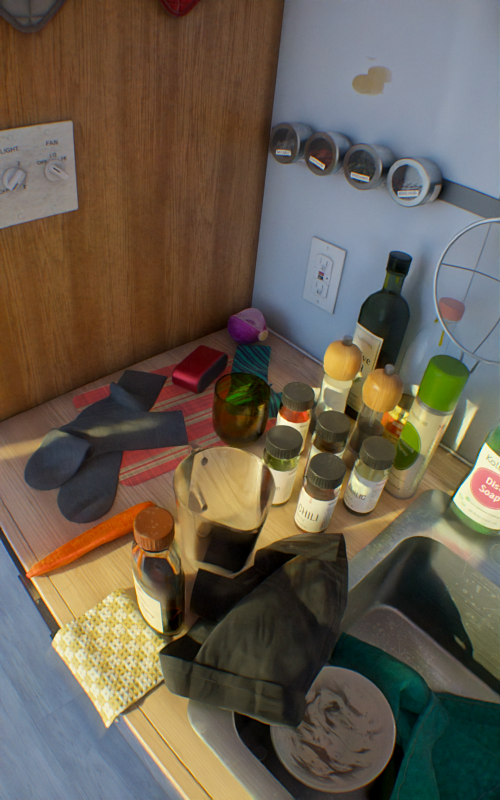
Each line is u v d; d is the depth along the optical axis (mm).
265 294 903
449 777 492
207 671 425
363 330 667
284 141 678
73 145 525
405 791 455
